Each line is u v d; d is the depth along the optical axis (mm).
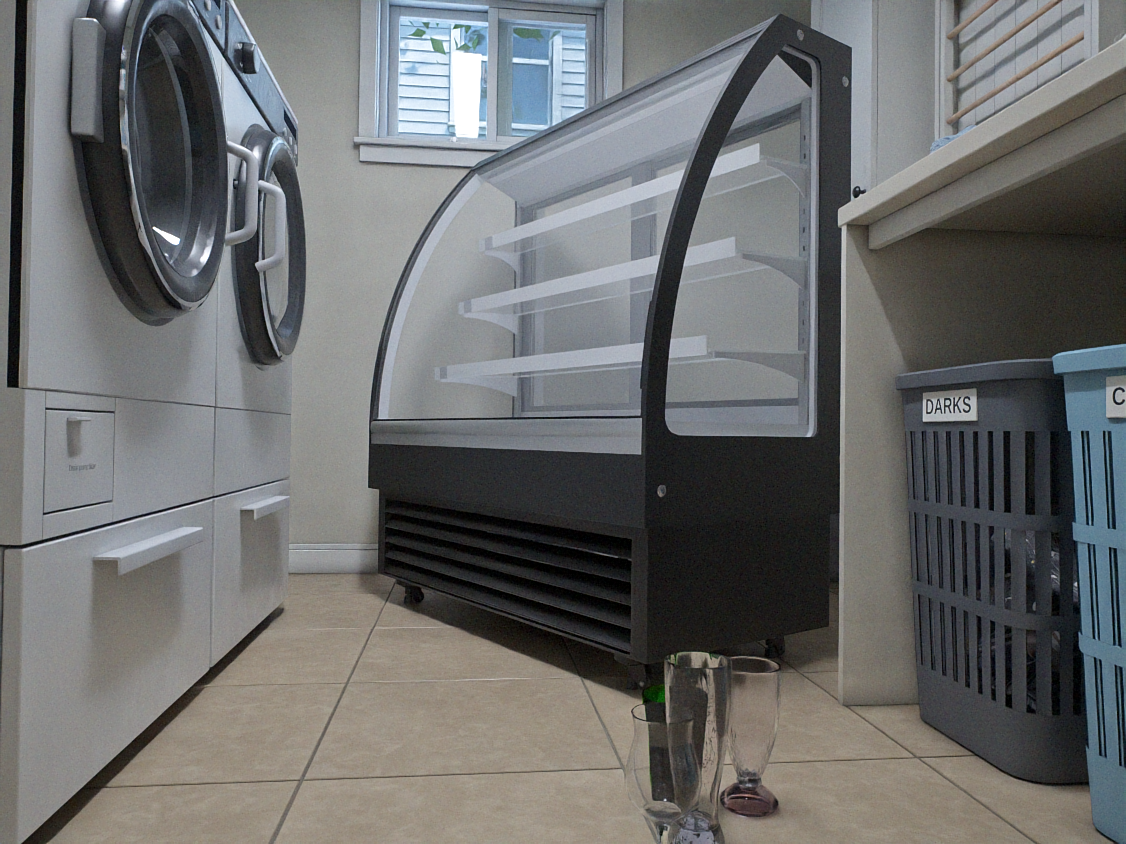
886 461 1537
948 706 1359
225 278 1645
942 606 1375
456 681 1641
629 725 1405
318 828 1028
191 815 1058
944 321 1554
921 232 1551
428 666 1744
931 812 1093
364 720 1414
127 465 1184
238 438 1759
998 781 1195
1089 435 1037
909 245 1548
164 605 1336
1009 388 1191
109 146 1027
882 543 1533
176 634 1394
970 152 1151
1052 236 1583
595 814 1075
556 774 1200
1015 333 1571
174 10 1207
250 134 1852
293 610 2269
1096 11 1705
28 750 923
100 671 1103
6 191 908
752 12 3088
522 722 1414
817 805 1110
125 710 1187
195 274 1325
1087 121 994
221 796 1114
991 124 1105
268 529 2035
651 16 3042
